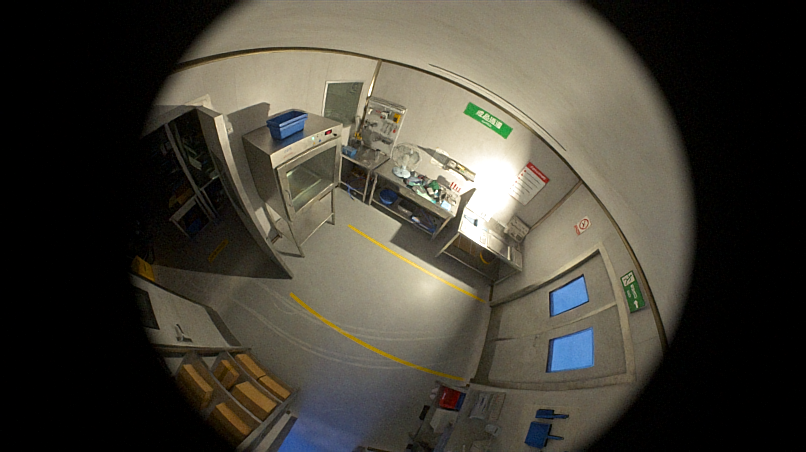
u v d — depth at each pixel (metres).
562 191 1.871
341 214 2.691
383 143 2.636
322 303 1.784
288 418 0.613
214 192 1.553
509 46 0.124
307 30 0.233
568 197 1.831
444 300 2.388
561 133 0.471
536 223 2.432
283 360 1.131
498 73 0.313
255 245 1.781
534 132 1.597
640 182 0.100
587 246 1.204
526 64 0.151
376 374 1.453
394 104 2.096
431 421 1.010
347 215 2.722
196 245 1.175
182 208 0.782
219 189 1.501
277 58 0.586
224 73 0.302
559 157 1.611
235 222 1.774
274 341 1.222
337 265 2.168
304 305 1.670
